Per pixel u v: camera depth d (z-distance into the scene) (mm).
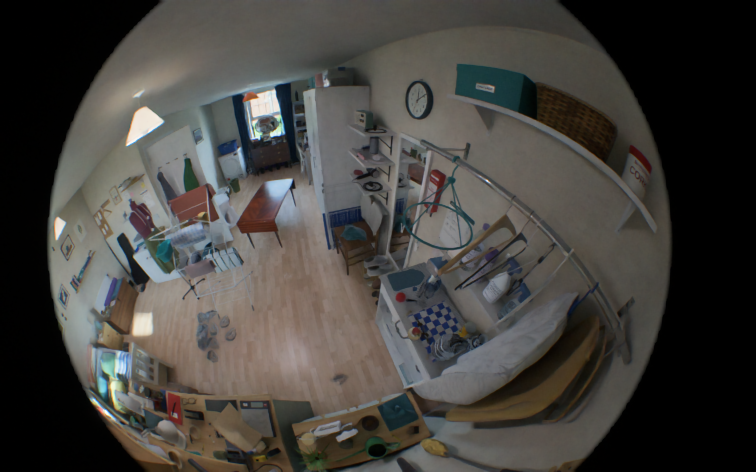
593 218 281
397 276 1318
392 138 1432
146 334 1392
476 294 796
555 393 156
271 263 2502
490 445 271
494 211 735
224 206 2736
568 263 405
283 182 3051
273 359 1597
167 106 1087
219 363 1457
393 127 1366
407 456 488
